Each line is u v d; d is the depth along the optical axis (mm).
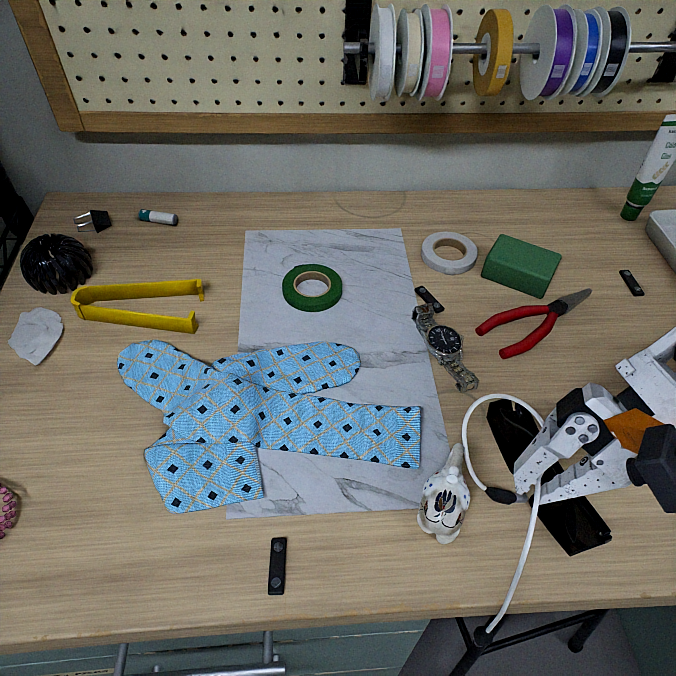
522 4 614
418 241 732
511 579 455
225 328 619
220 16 600
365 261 699
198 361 567
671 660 1113
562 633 1259
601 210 792
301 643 580
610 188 829
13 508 478
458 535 477
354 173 787
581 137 772
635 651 1231
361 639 587
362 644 606
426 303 658
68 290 648
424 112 699
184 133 723
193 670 483
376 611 436
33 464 505
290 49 630
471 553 467
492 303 662
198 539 466
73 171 754
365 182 799
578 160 800
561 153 788
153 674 480
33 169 748
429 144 761
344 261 698
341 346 597
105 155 739
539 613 1284
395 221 758
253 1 591
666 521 494
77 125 676
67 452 513
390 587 447
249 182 785
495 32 552
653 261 723
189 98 664
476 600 444
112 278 663
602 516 494
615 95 703
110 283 658
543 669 1212
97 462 508
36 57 616
